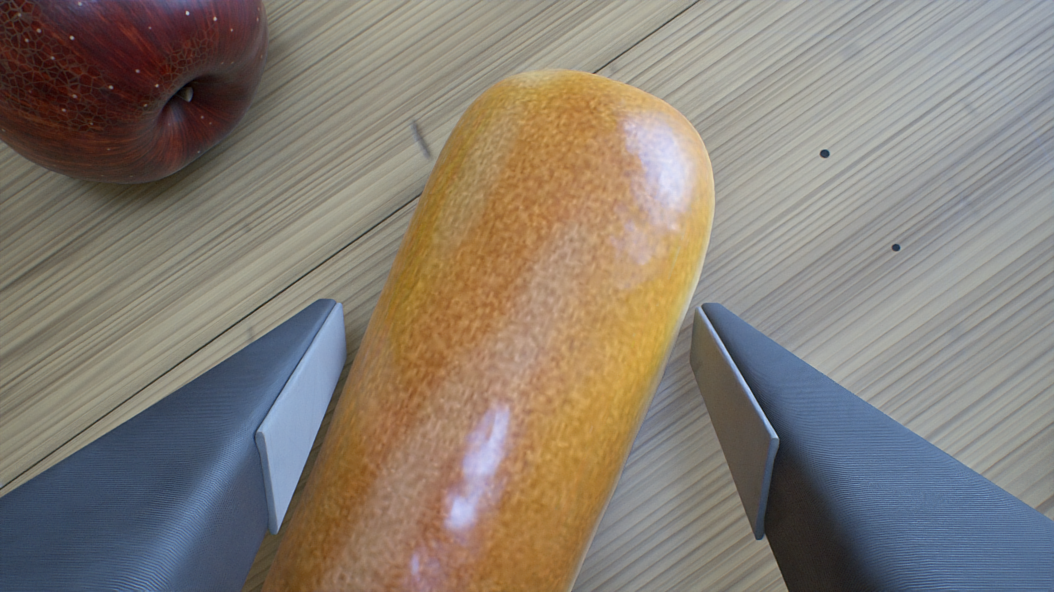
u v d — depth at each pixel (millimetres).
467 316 137
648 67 186
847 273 169
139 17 143
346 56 198
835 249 170
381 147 190
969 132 173
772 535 106
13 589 75
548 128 149
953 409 159
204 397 112
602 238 140
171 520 86
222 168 195
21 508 87
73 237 195
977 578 77
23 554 79
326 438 145
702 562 159
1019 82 174
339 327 148
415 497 129
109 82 146
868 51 180
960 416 159
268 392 115
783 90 181
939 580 77
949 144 173
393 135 191
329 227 187
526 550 129
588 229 140
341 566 129
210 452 99
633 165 146
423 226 151
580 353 135
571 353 135
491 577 127
